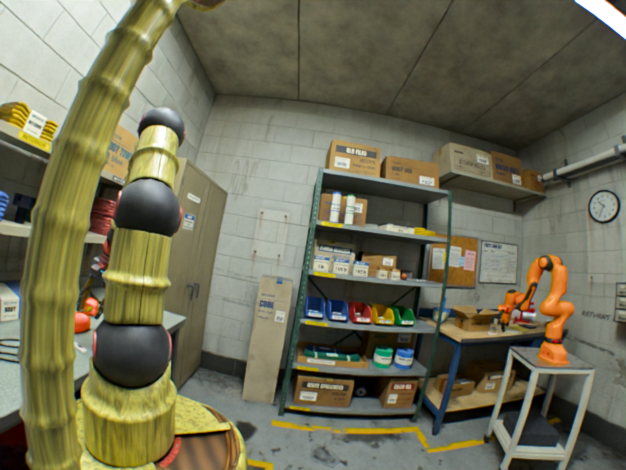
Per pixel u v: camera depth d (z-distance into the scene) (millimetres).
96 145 141
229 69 2104
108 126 149
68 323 122
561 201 1605
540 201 1896
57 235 118
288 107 2493
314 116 2462
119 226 302
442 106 2035
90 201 145
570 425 833
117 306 263
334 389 1529
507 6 873
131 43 150
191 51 1823
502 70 1349
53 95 738
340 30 1485
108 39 144
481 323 1465
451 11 1074
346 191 2287
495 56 1259
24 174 676
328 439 1218
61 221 120
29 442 76
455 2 1004
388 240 2173
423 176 1846
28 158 683
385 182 1815
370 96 2190
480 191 2184
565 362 752
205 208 1790
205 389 1619
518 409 1257
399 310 1887
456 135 2386
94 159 141
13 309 495
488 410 1359
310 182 2312
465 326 1501
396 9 1197
